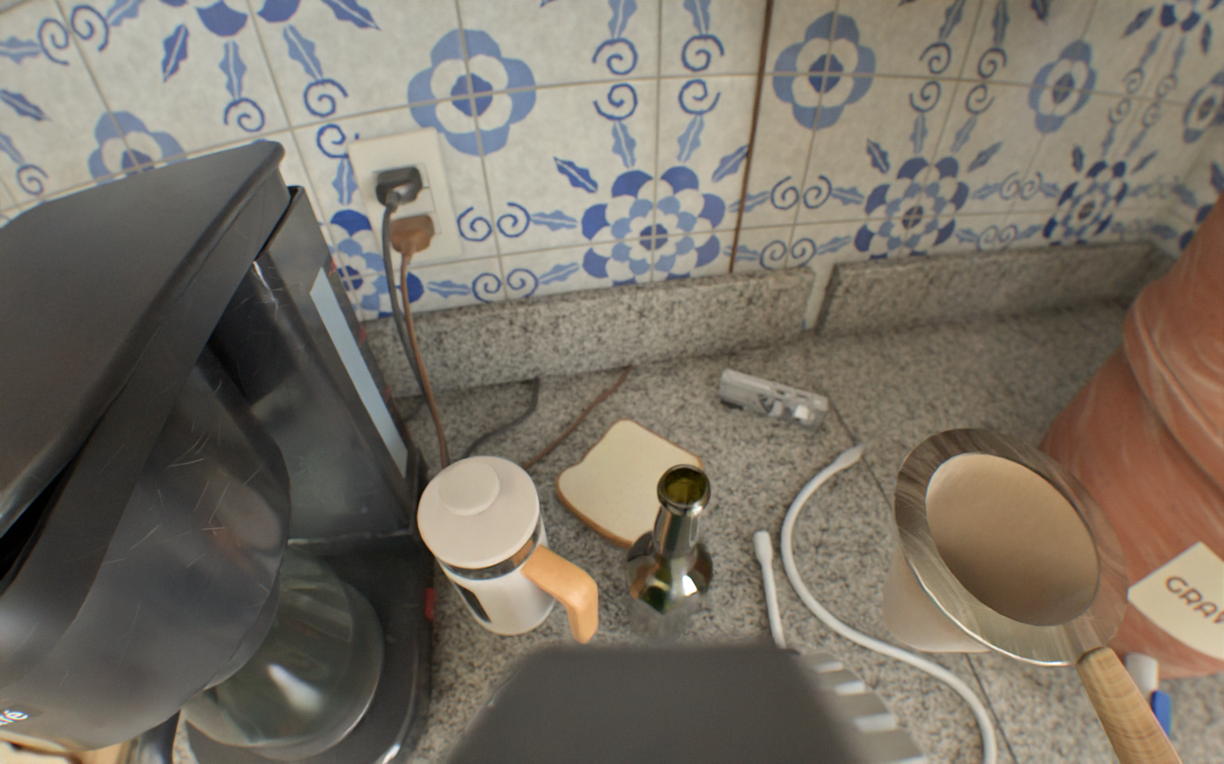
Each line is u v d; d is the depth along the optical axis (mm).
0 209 352
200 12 294
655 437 487
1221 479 183
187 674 150
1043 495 181
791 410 507
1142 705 108
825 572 391
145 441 126
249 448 189
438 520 289
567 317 514
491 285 502
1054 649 132
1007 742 278
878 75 387
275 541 193
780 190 462
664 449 477
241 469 178
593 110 393
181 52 309
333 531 358
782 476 460
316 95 353
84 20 275
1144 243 542
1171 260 512
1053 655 131
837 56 374
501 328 513
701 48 365
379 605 358
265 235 210
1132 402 253
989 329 579
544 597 351
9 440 98
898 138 431
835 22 354
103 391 112
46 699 111
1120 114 416
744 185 450
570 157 419
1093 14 342
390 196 371
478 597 310
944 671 315
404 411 549
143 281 145
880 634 349
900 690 318
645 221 472
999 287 557
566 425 522
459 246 458
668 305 519
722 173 444
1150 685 235
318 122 367
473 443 505
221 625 161
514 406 544
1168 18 338
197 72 322
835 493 442
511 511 291
